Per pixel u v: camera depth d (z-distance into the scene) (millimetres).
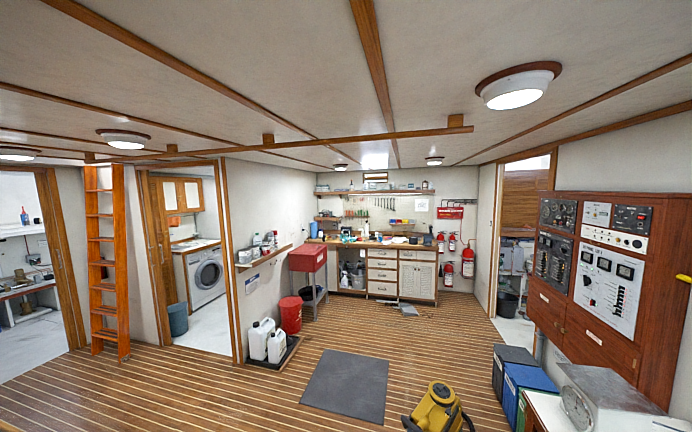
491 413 1607
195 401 1755
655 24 420
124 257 2193
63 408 1725
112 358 2237
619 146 1110
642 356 896
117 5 348
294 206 3086
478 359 2108
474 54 502
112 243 2404
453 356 2153
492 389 1795
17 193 3166
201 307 3184
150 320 2398
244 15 374
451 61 528
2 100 681
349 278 3632
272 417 1617
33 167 2081
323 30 414
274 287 2624
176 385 1905
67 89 620
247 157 1960
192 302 3035
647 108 905
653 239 861
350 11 372
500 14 386
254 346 2099
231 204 1960
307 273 3267
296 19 386
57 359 2242
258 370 2043
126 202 2263
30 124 914
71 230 2331
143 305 2397
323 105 786
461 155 2174
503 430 1494
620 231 993
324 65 532
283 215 2806
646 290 884
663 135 921
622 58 534
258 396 1785
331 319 2813
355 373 1980
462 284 3432
